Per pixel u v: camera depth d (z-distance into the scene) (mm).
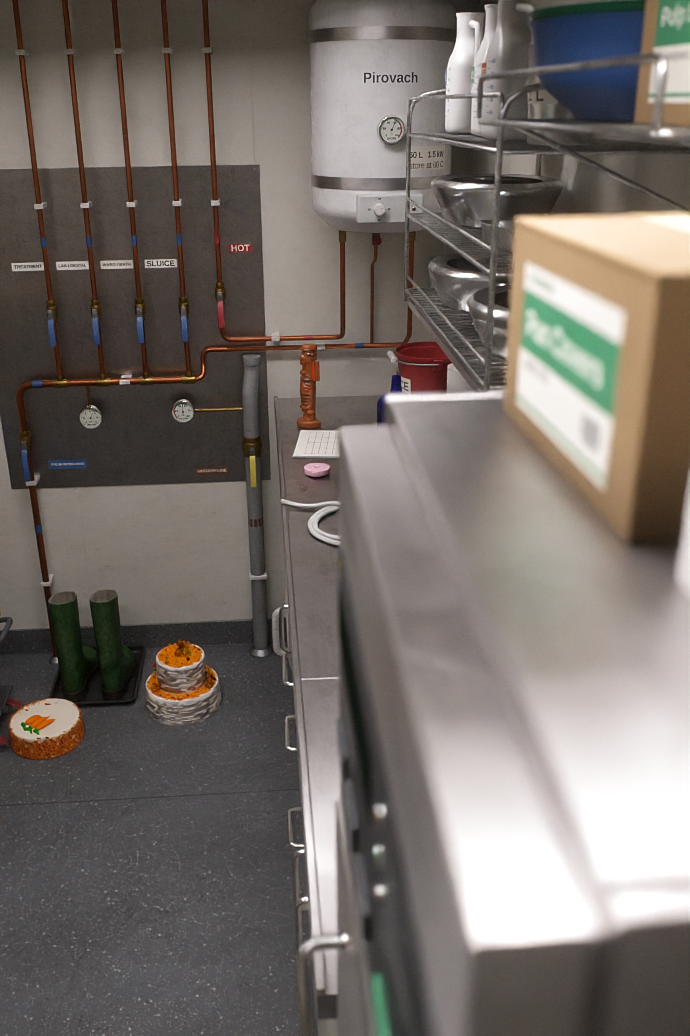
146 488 3108
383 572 479
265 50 2621
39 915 2235
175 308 2880
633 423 444
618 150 1325
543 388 569
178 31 2584
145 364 2885
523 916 275
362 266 2879
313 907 1090
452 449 588
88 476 3071
